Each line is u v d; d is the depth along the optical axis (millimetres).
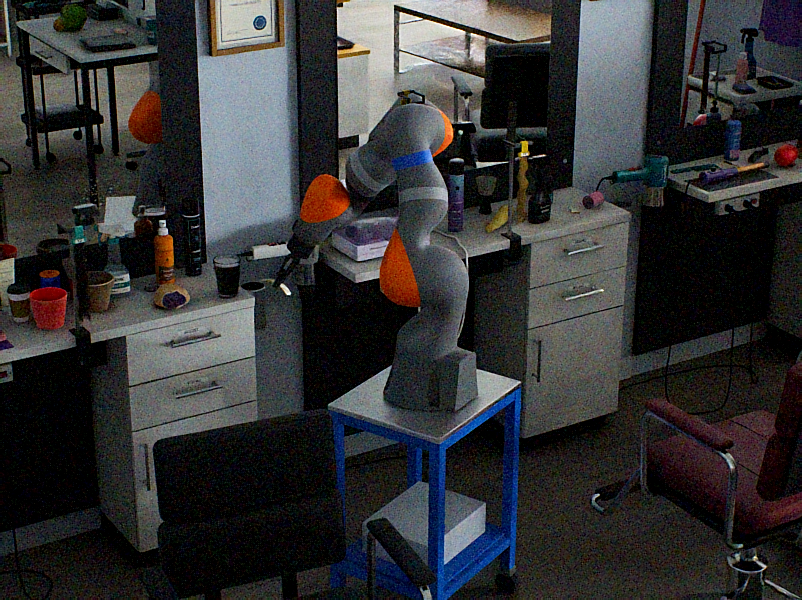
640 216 6186
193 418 4995
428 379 4565
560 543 5293
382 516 4819
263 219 5307
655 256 6259
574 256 5597
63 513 5249
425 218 4507
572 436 5975
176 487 3865
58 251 4929
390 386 4633
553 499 5554
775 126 6365
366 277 5153
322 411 3998
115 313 4839
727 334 6663
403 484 5646
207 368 4962
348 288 5330
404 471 5731
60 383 5084
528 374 5669
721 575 5120
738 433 4621
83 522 5333
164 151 5004
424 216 4506
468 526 4834
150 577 3767
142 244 5072
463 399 4595
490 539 4895
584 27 5739
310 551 4035
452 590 4692
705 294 6475
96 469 5258
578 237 5578
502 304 5699
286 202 5331
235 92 5096
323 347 5573
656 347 6430
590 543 5293
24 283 4769
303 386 5619
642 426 4437
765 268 6608
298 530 4009
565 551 5248
